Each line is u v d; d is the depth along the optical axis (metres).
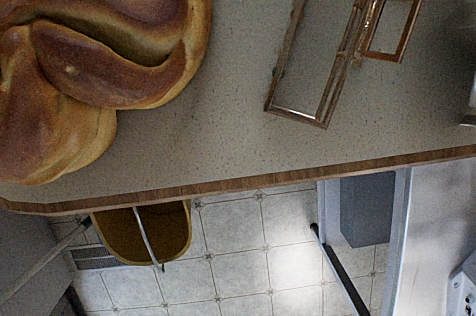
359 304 0.662
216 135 0.158
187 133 0.156
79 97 0.107
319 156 0.166
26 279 0.607
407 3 0.140
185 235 0.817
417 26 0.144
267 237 1.054
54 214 0.171
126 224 0.864
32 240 0.880
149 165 0.161
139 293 1.107
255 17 0.139
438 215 0.399
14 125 0.100
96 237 1.010
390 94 0.156
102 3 0.095
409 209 0.391
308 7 0.139
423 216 0.397
